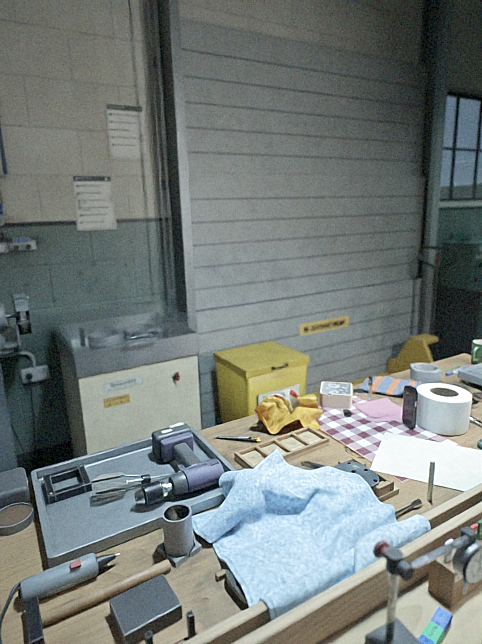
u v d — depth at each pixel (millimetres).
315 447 1238
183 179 2676
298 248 3295
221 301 3053
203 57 2719
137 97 2620
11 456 2375
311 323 3430
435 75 3635
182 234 2746
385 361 3953
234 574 795
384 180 3598
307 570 798
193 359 2374
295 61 3042
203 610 756
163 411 2344
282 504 970
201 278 2943
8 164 2358
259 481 953
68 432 2797
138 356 2204
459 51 3891
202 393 3057
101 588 781
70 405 2505
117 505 1029
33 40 2308
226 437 1321
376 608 704
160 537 929
